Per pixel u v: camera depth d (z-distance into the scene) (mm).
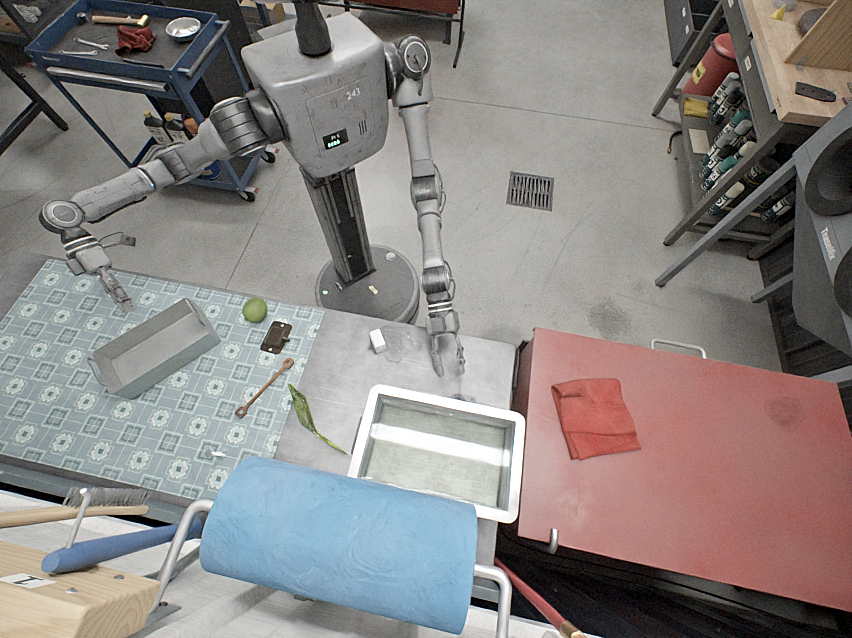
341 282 1861
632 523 852
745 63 1846
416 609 342
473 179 2512
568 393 934
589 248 2281
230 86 2499
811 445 929
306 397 974
